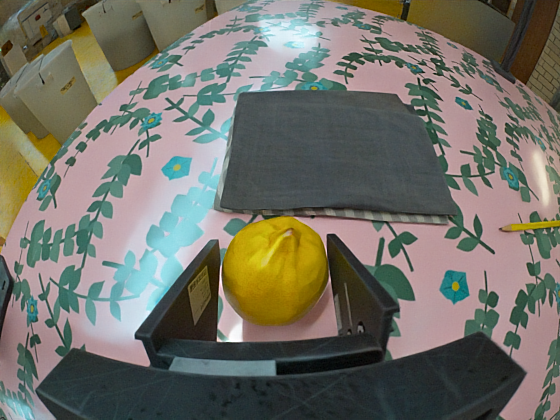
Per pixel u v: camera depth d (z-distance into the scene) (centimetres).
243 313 11.2
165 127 24.8
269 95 25.6
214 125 24.4
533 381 10.4
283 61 30.0
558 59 83.3
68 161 23.9
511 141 23.8
